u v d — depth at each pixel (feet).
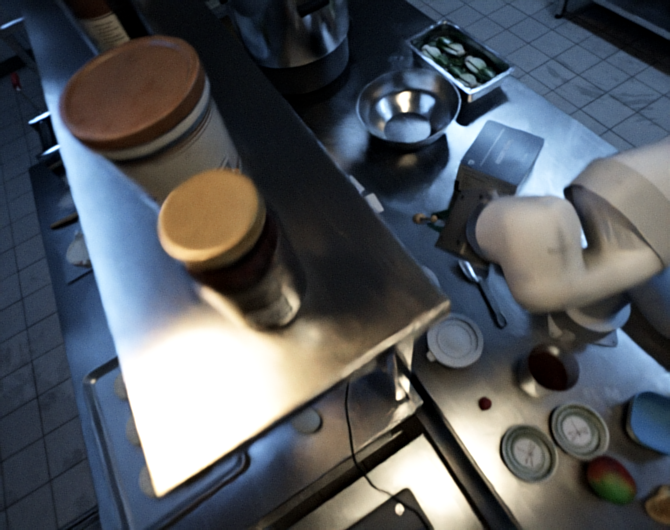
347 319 1.073
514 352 2.732
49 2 2.232
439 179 3.524
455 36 4.209
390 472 3.524
